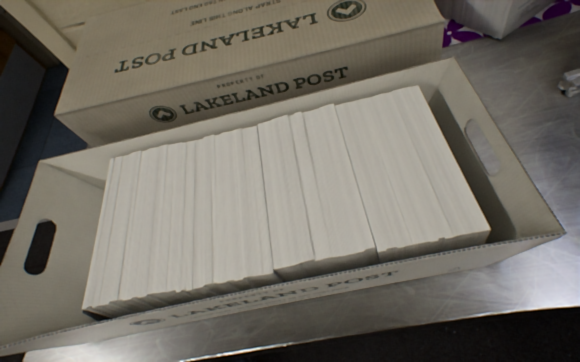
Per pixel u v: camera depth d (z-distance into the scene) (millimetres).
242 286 471
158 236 509
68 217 621
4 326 502
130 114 683
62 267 580
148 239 510
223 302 451
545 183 544
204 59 665
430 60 643
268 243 468
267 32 668
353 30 618
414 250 442
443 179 463
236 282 456
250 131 579
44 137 2141
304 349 1234
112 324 460
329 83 664
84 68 730
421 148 493
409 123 520
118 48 743
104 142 740
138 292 471
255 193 513
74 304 570
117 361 540
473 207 436
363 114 548
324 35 628
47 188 617
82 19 904
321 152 528
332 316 507
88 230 638
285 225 476
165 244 500
